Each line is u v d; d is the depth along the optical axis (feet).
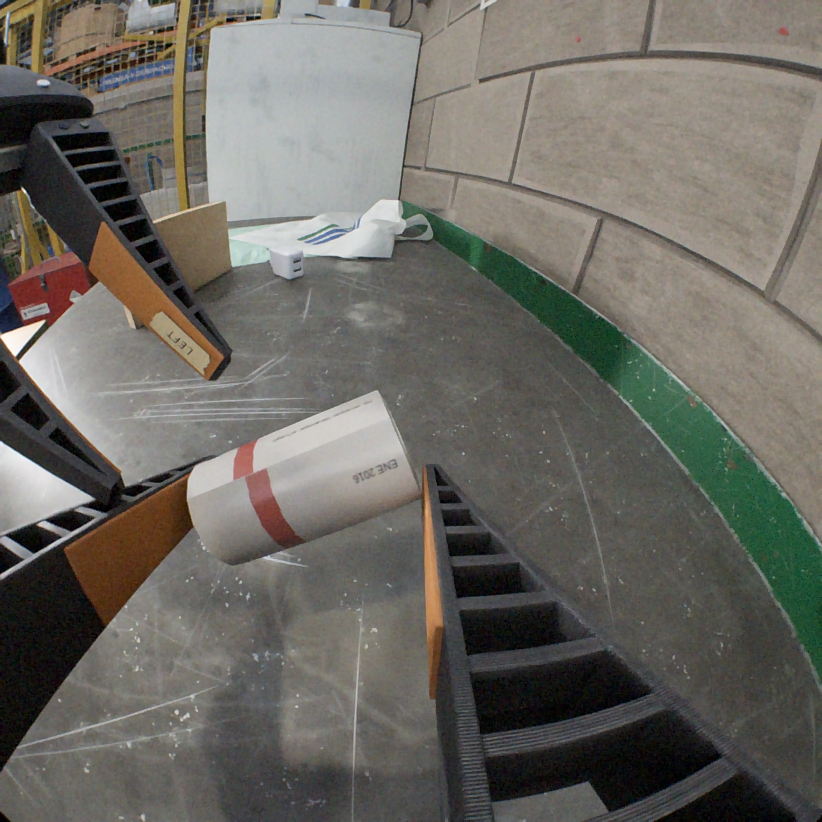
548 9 0.700
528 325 1.292
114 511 0.165
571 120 0.902
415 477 0.261
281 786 0.213
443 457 0.698
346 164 2.540
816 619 0.284
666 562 0.530
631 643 0.404
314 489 0.238
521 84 1.062
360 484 0.243
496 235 1.578
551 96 0.939
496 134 1.356
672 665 0.359
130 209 0.239
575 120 0.885
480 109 1.414
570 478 0.693
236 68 1.572
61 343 0.812
